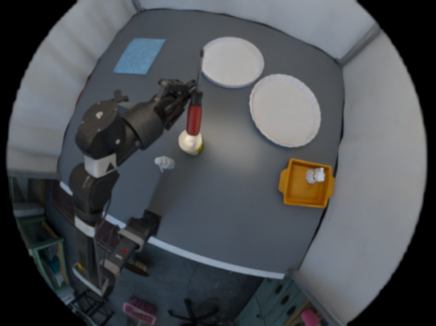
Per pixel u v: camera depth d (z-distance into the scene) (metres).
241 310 1.427
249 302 1.303
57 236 1.468
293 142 0.666
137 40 0.712
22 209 0.879
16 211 0.643
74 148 0.671
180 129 0.678
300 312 0.595
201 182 0.662
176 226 0.647
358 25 0.361
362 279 0.253
